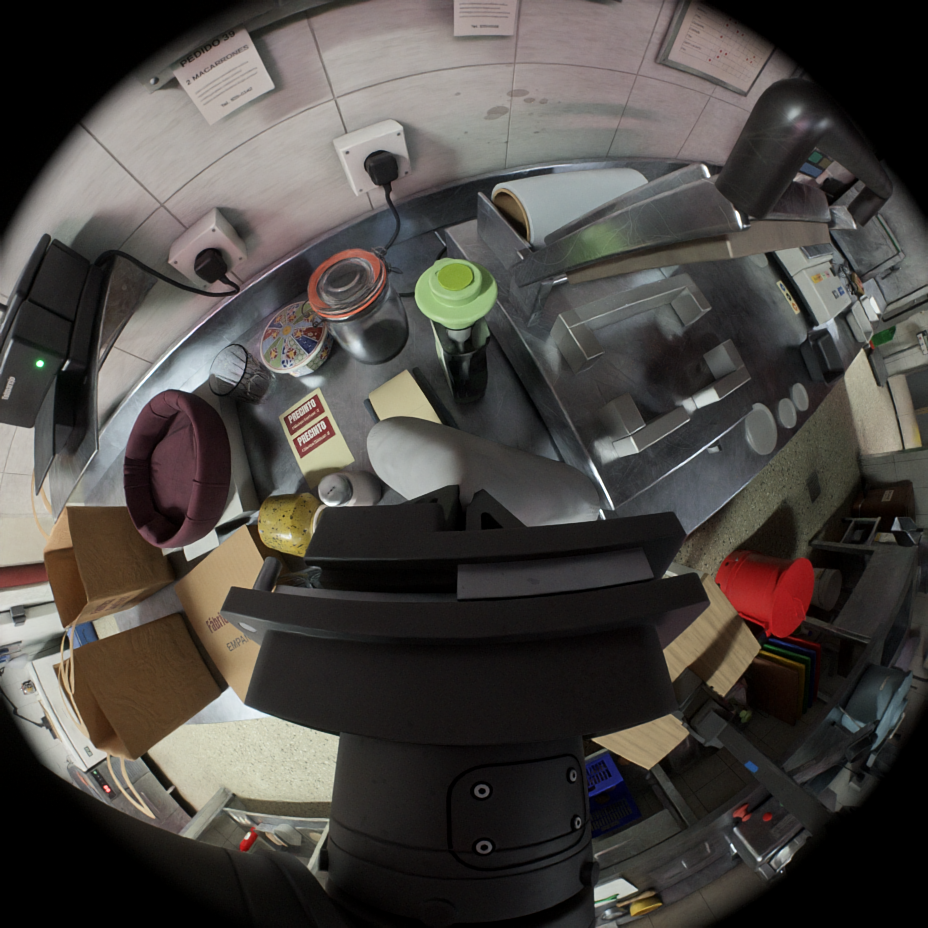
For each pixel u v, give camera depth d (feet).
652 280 1.169
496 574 0.197
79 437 0.469
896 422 4.365
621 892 1.015
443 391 1.465
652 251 0.473
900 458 2.743
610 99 0.820
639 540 0.194
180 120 0.289
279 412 1.469
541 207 0.828
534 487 0.482
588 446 1.108
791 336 1.493
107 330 0.779
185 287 0.895
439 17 0.309
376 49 0.403
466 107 0.817
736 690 2.877
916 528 1.668
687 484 1.417
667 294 1.025
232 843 2.371
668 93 0.709
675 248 0.416
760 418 1.442
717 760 2.910
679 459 1.101
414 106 0.742
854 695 1.149
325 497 1.072
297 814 3.750
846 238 1.408
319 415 1.458
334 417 1.462
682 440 1.107
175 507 1.195
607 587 0.181
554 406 1.184
